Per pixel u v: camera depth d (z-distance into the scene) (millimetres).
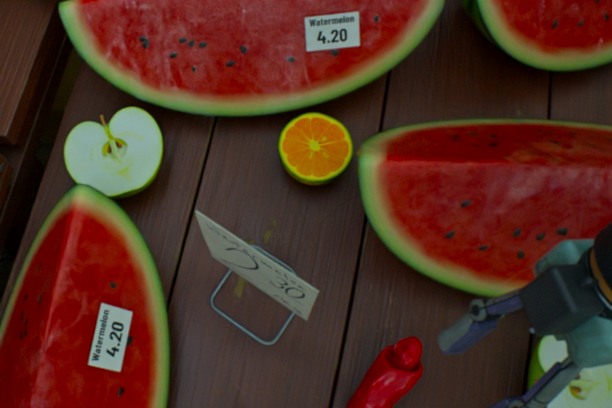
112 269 461
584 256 265
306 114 533
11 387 443
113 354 448
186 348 510
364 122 552
